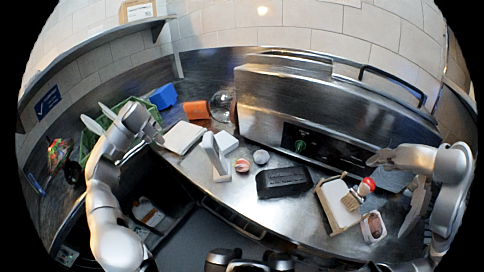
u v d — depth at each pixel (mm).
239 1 561
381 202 271
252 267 261
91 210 89
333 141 318
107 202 117
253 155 435
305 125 341
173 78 1211
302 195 343
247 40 714
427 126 130
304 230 269
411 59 261
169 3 739
